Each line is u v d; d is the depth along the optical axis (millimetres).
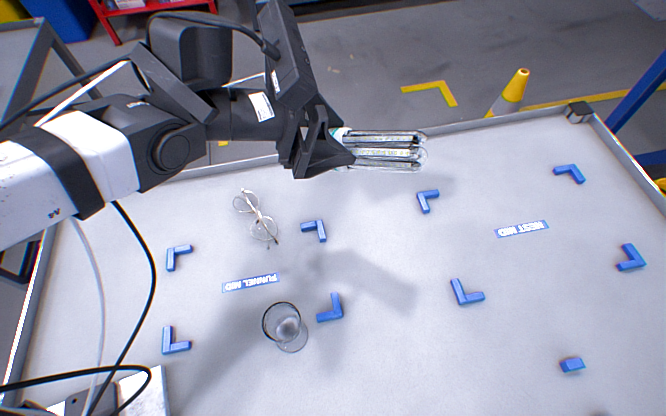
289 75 301
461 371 537
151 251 664
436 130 775
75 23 2478
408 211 688
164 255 658
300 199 713
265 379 542
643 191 692
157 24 301
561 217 669
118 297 619
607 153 744
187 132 316
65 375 288
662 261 616
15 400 539
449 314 582
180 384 542
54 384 549
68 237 686
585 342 552
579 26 2461
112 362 563
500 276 613
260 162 752
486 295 597
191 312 600
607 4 2587
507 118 788
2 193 222
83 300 618
